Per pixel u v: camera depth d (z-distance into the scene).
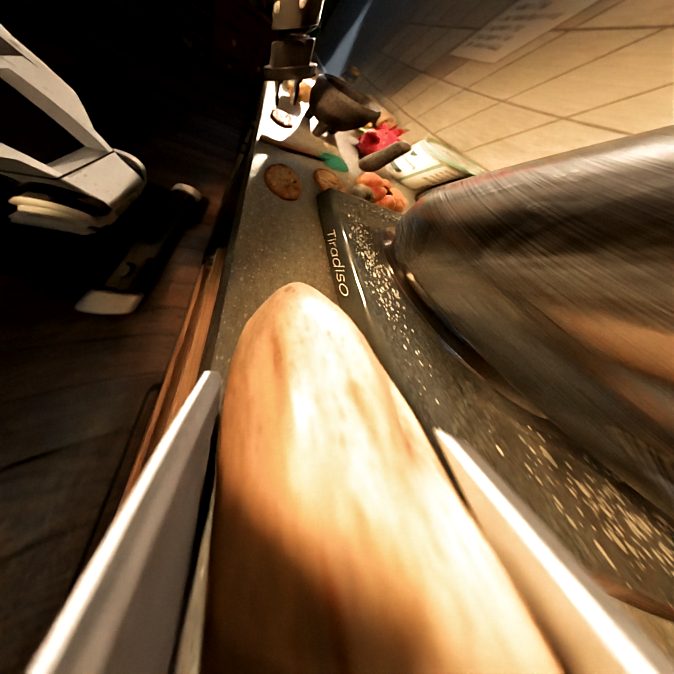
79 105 0.290
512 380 0.129
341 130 0.403
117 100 1.338
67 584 0.520
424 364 0.141
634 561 0.135
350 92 0.450
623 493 0.153
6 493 0.531
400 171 0.447
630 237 0.096
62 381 0.597
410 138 0.615
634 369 0.094
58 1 1.802
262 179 0.251
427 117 0.596
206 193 1.139
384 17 1.068
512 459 0.134
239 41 2.025
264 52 2.074
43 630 0.505
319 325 0.059
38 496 0.537
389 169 0.471
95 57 1.542
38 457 0.551
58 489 0.544
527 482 0.131
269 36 1.942
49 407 0.577
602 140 0.377
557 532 0.125
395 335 0.144
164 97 1.600
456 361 0.154
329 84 0.345
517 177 0.130
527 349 0.112
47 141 0.304
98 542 0.539
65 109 0.277
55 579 0.518
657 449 0.098
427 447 0.058
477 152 0.470
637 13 0.421
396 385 0.127
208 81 2.181
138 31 2.170
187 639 0.094
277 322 0.063
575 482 0.143
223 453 0.057
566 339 0.102
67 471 0.553
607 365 0.097
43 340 0.620
